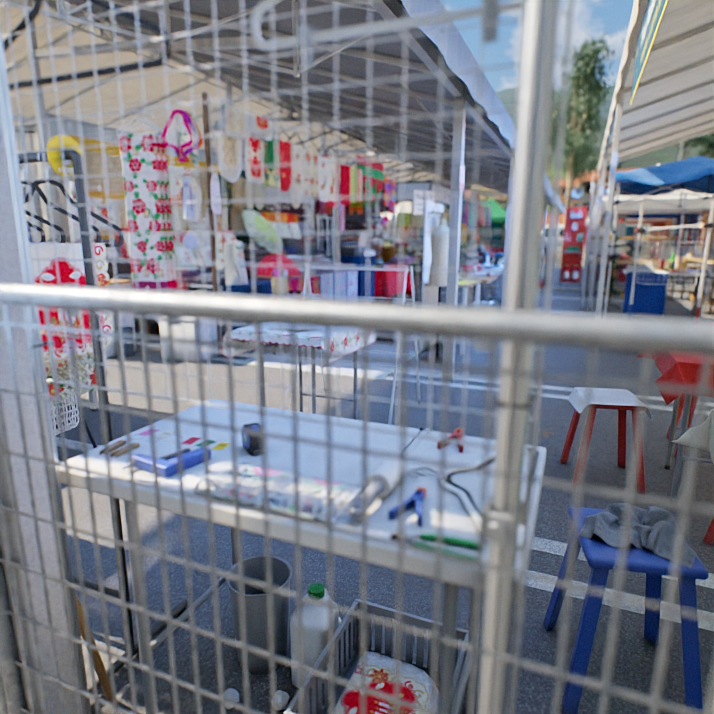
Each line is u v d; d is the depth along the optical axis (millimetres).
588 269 11281
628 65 4459
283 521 934
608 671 594
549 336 534
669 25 3988
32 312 1034
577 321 523
